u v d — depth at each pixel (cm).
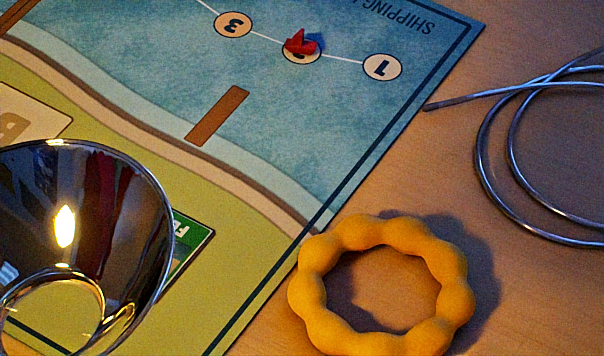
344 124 94.8
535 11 102.6
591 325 85.1
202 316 84.7
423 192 91.5
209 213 89.7
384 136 94.2
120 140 93.5
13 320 84.2
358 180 91.7
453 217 90.2
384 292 86.4
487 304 86.0
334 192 91.0
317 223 89.4
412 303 85.9
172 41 99.4
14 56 98.2
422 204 90.8
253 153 93.0
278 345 83.8
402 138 94.4
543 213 90.6
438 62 98.6
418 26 100.9
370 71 97.9
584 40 100.8
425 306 85.8
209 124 94.5
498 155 93.6
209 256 87.6
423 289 86.6
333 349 81.9
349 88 96.9
